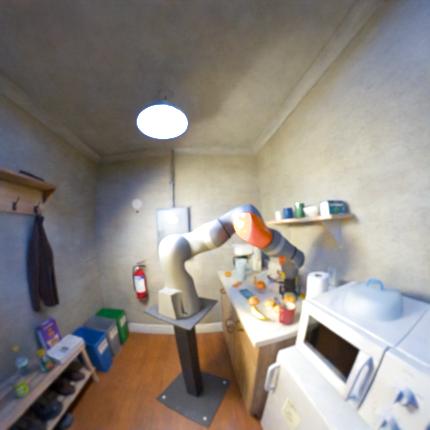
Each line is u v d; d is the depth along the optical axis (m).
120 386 0.676
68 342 0.630
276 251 0.685
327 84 0.532
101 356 0.807
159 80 0.716
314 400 0.195
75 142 1.103
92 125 0.989
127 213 1.646
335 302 0.383
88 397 0.480
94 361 0.769
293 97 0.840
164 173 1.718
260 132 1.411
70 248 1.126
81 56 0.370
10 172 0.400
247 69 0.658
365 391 0.123
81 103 0.702
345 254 0.636
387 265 0.374
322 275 0.598
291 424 0.220
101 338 0.898
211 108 1.060
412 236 0.272
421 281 0.218
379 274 0.408
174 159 1.740
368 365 0.147
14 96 0.345
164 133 0.988
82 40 0.293
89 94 0.654
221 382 0.829
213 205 1.748
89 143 1.242
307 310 0.429
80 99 0.662
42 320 0.599
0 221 0.421
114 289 1.565
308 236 0.977
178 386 0.779
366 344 0.174
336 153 0.645
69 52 0.319
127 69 0.567
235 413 0.524
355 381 0.142
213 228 0.681
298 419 0.206
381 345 0.143
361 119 0.420
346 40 0.281
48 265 0.733
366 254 0.497
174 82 0.754
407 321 0.154
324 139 0.711
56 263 0.909
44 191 0.793
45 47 0.238
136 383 0.749
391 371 0.098
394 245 0.350
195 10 0.290
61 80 0.448
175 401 0.625
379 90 0.276
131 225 1.643
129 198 1.659
